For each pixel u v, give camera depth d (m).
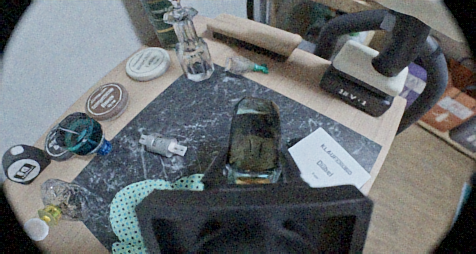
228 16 0.371
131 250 0.206
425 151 1.119
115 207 0.245
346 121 0.293
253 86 0.331
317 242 0.093
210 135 0.294
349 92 0.287
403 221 0.931
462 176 0.999
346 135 0.281
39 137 0.313
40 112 0.294
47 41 0.244
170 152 0.272
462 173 1.009
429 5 0.131
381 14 0.254
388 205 0.989
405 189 1.020
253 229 0.080
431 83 0.286
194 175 0.264
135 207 0.084
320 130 0.239
